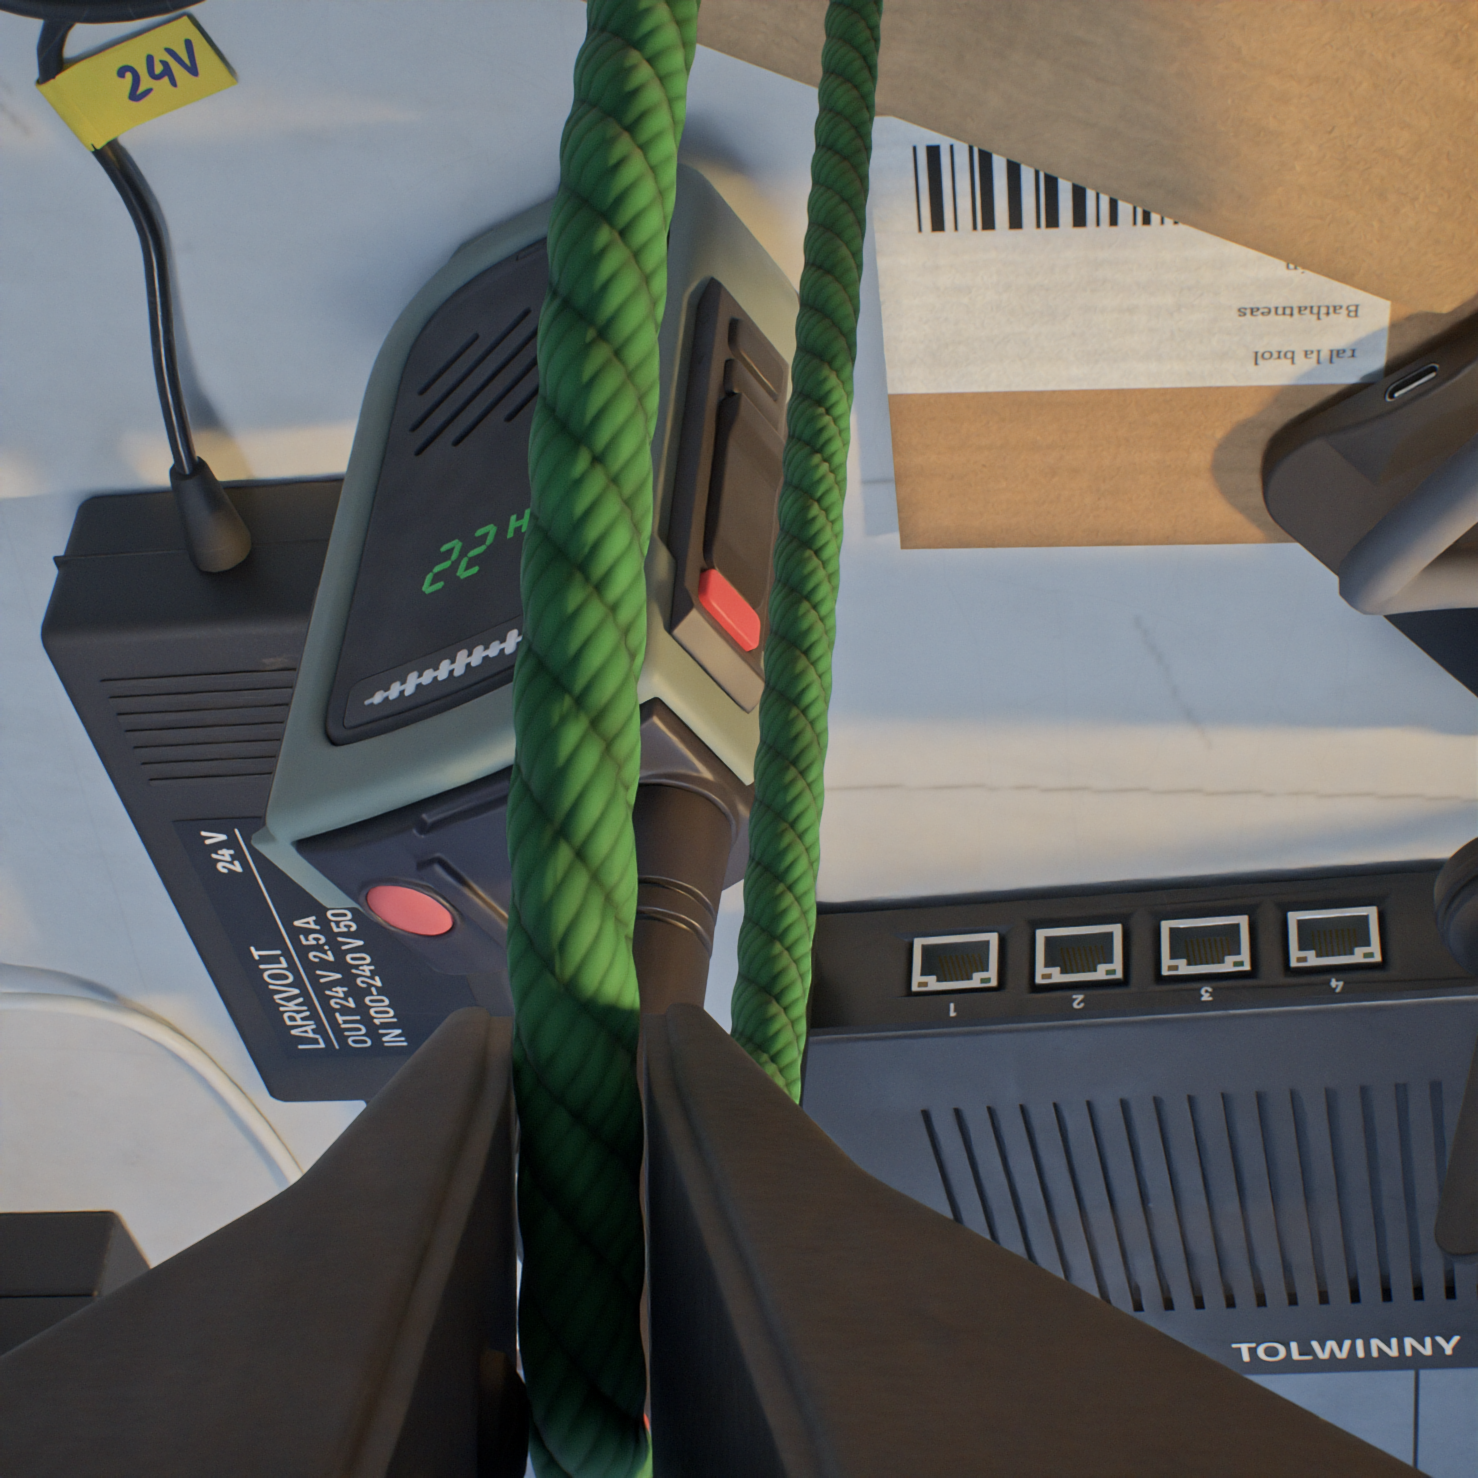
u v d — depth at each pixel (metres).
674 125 0.135
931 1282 0.093
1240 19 0.371
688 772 0.340
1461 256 0.397
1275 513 0.434
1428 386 0.409
